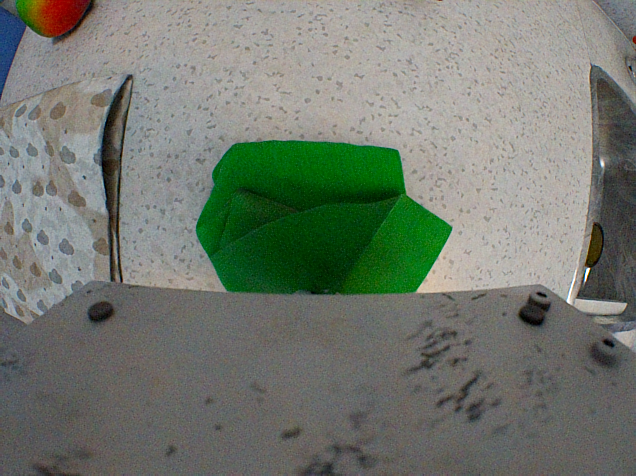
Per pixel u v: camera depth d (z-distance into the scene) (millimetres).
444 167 178
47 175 145
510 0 156
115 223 164
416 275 184
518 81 171
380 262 164
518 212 188
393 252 171
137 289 53
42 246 154
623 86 177
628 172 298
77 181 141
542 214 190
